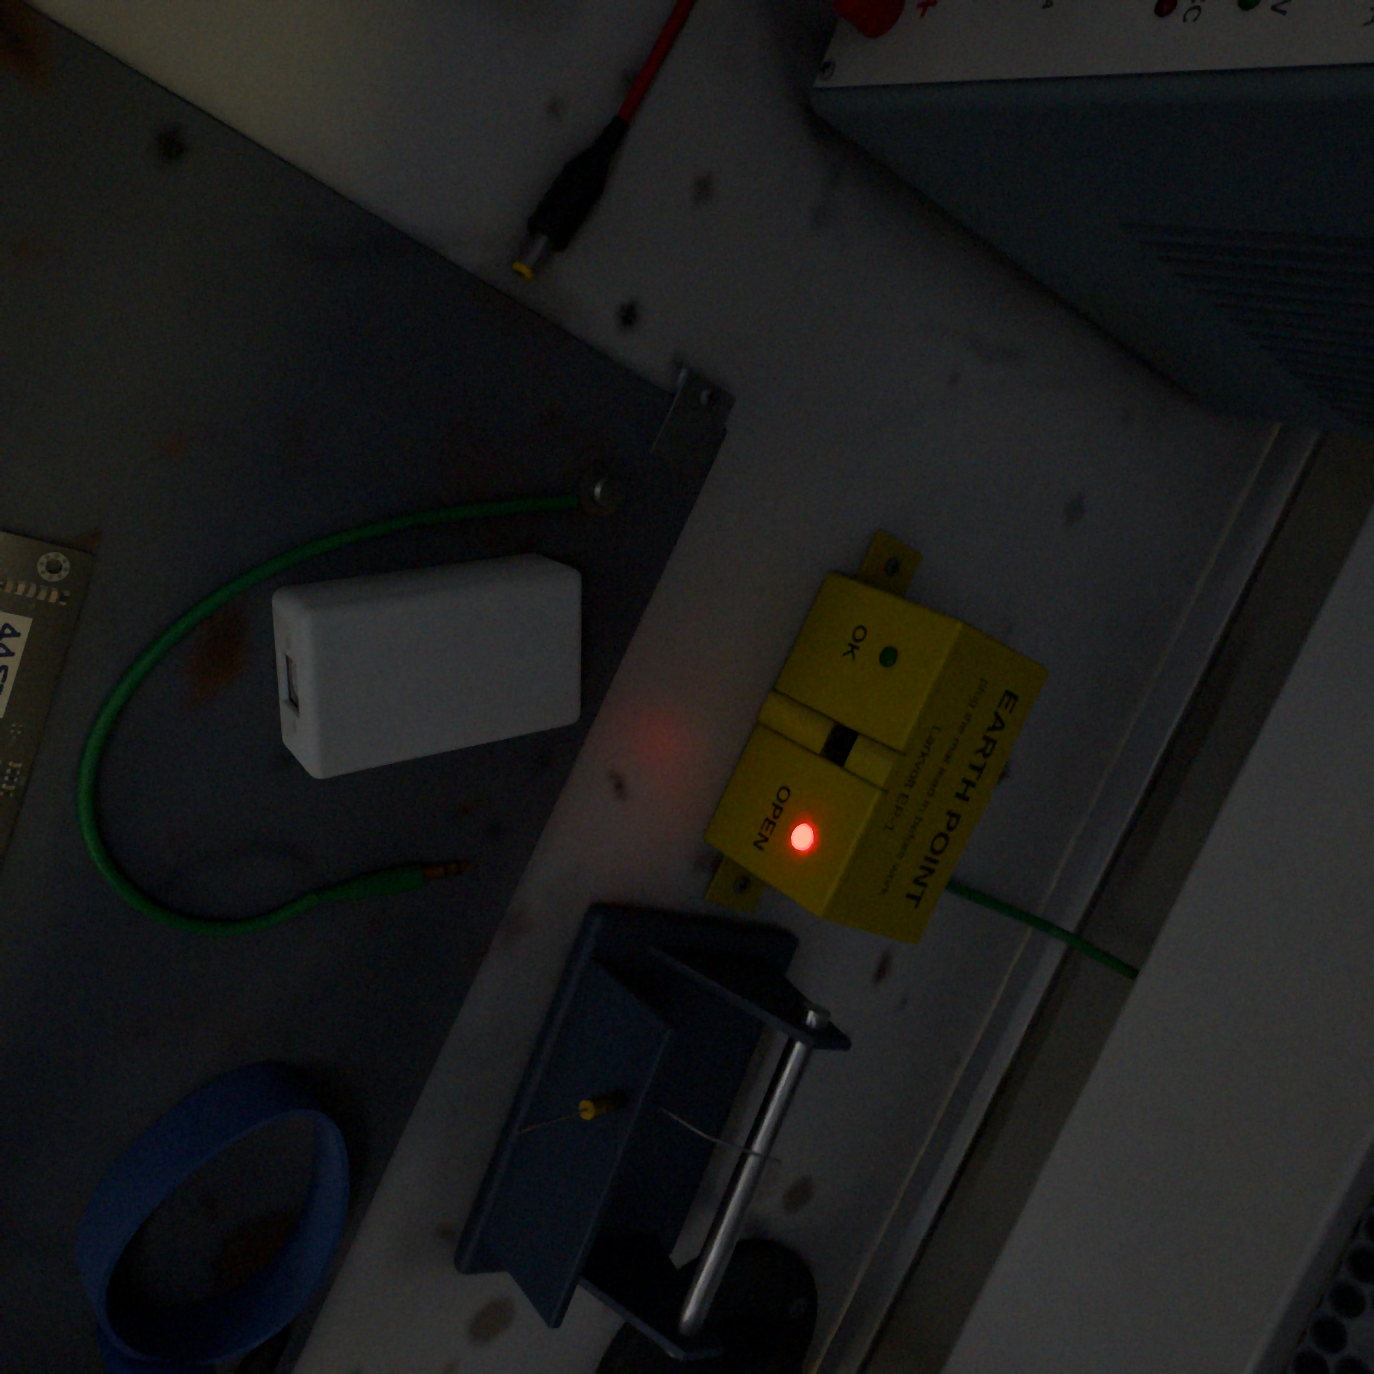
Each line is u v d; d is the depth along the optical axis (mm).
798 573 397
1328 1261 407
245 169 272
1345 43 226
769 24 333
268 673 310
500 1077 393
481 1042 385
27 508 269
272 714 313
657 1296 406
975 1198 543
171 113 261
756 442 372
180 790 307
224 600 295
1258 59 238
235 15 264
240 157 271
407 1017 364
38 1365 333
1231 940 443
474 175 302
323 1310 383
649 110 322
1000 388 420
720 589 382
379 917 348
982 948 512
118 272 265
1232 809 455
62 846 295
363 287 294
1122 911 533
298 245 283
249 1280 362
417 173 295
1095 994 531
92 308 264
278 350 288
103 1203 322
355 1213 375
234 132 269
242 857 321
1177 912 458
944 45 299
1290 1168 410
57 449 269
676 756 392
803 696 394
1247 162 267
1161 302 374
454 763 346
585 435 337
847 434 390
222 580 297
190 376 279
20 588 271
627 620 363
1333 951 419
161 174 264
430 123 293
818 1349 536
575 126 312
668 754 390
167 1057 326
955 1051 523
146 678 294
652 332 342
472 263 309
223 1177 347
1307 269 308
